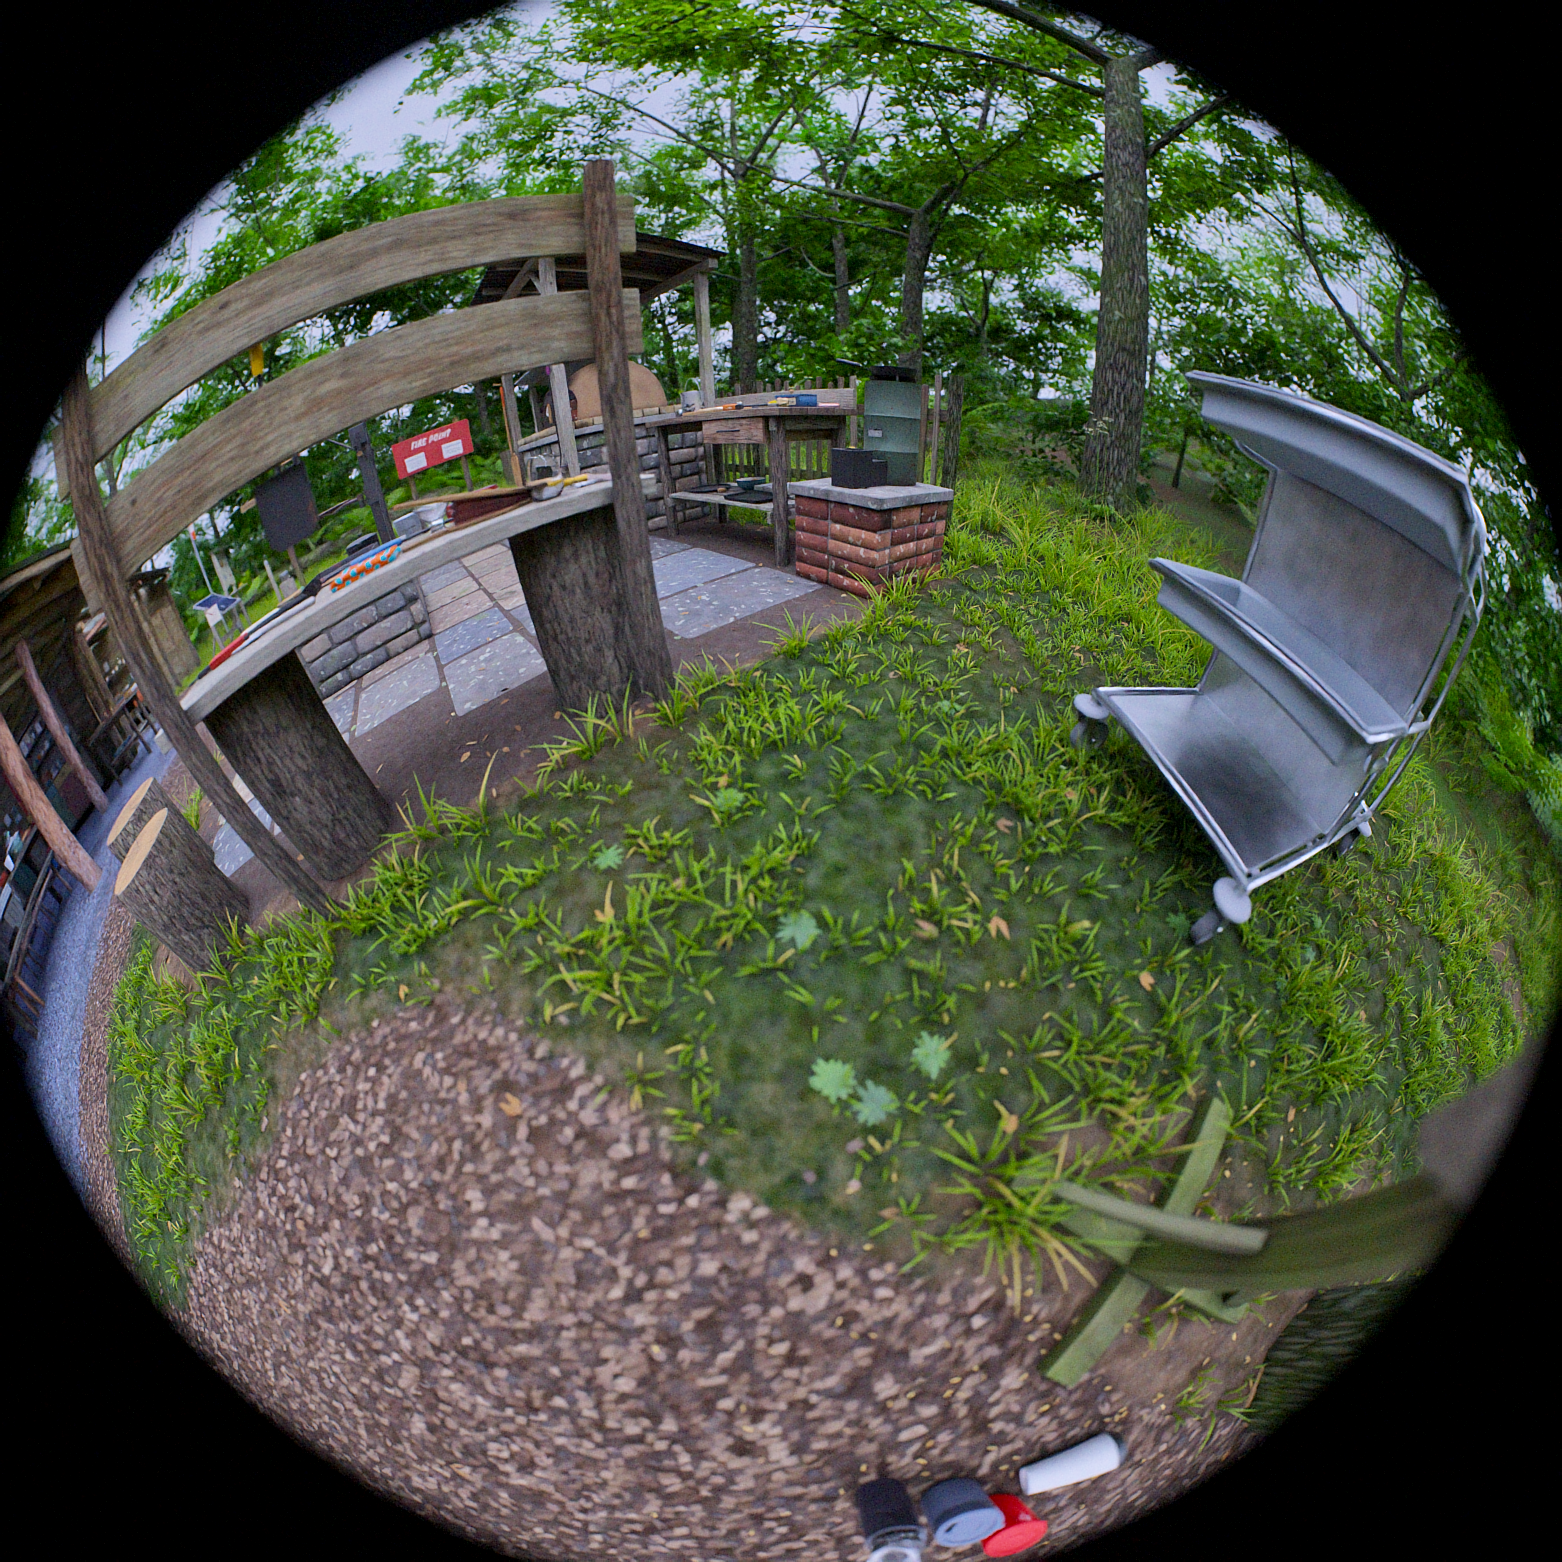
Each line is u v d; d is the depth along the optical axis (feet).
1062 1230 1.254
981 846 3.013
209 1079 1.174
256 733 1.866
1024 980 2.310
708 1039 2.192
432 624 6.897
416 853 2.924
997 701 4.274
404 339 1.270
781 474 6.103
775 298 44.823
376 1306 0.660
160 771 4.638
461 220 0.884
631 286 6.774
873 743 3.852
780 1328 1.080
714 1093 1.980
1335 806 1.776
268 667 1.872
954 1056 2.050
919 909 2.717
